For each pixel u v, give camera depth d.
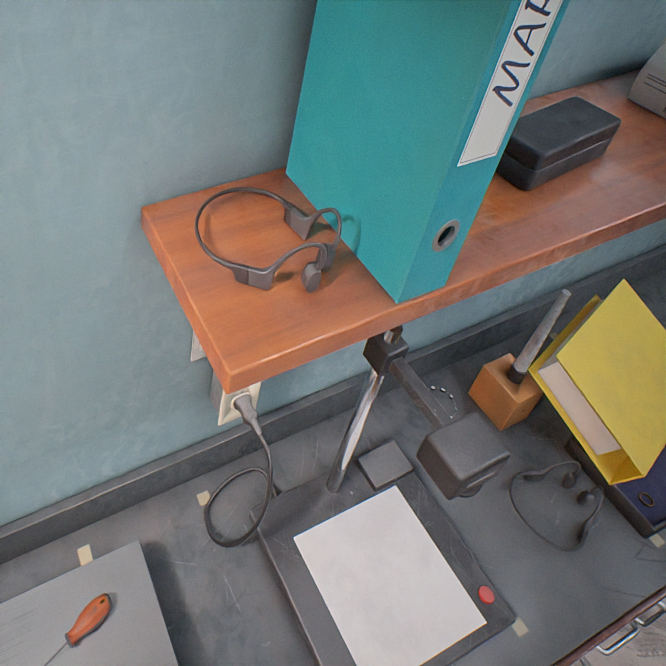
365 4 0.465
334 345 0.484
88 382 0.728
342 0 0.491
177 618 0.812
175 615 0.814
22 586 0.840
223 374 0.455
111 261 0.625
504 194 0.611
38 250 0.576
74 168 0.539
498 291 1.069
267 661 0.776
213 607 0.822
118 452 0.850
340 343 0.486
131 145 0.550
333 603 0.804
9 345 0.634
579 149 0.620
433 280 0.499
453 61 0.393
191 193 0.609
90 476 0.856
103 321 0.675
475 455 0.609
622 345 0.983
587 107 0.655
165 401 0.824
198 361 0.801
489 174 0.440
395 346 0.705
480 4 0.365
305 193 0.605
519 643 0.792
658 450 0.904
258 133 0.607
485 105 0.390
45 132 0.505
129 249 0.626
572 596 0.835
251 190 0.589
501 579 0.851
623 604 0.828
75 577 0.791
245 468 0.958
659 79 0.722
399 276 0.487
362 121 0.496
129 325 0.698
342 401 1.022
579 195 0.610
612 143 0.684
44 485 0.819
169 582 0.845
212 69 0.539
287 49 0.561
